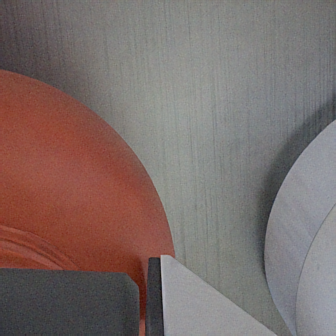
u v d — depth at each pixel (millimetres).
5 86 157
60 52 194
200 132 208
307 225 196
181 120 206
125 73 199
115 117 203
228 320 130
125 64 198
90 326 59
